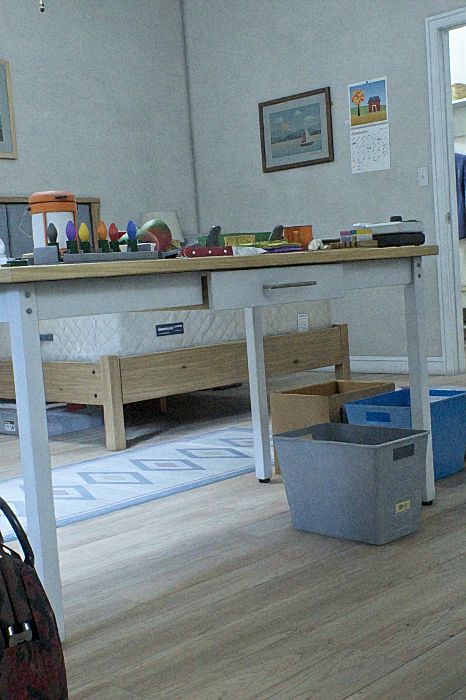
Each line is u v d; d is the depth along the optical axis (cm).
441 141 571.2
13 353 183.4
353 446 239.7
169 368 423.7
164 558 243.8
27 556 130.3
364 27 602.0
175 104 708.5
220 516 282.0
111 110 667.0
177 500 306.3
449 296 578.6
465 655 171.9
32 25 622.1
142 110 686.5
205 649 182.8
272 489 312.1
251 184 682.9
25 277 177.3
